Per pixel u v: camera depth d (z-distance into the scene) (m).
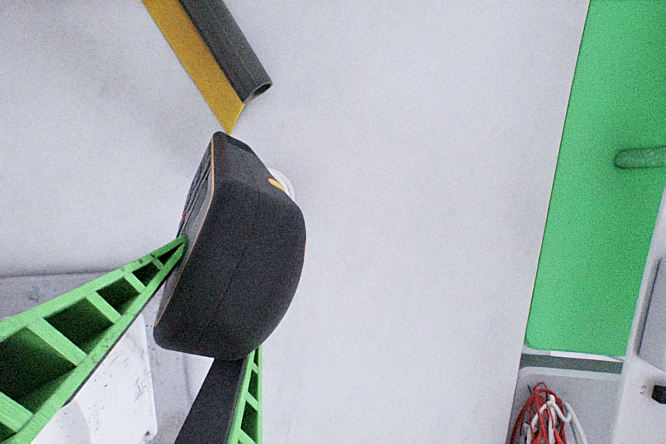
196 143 0.295
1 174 0.292
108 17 0.278
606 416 0.372
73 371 0.055
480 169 0.308
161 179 0.298
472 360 0.335
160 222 0.303
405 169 0.305
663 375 0.297
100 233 0.302
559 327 0.355
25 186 0.294
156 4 0.274
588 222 0.340
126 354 0.291
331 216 0.309
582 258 0.345
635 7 0.313
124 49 0.282
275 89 0.291
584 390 0.367
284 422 0.336
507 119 0.303
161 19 0.276
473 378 0.337
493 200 0.313
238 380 0.094
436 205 0.311
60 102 0.286
